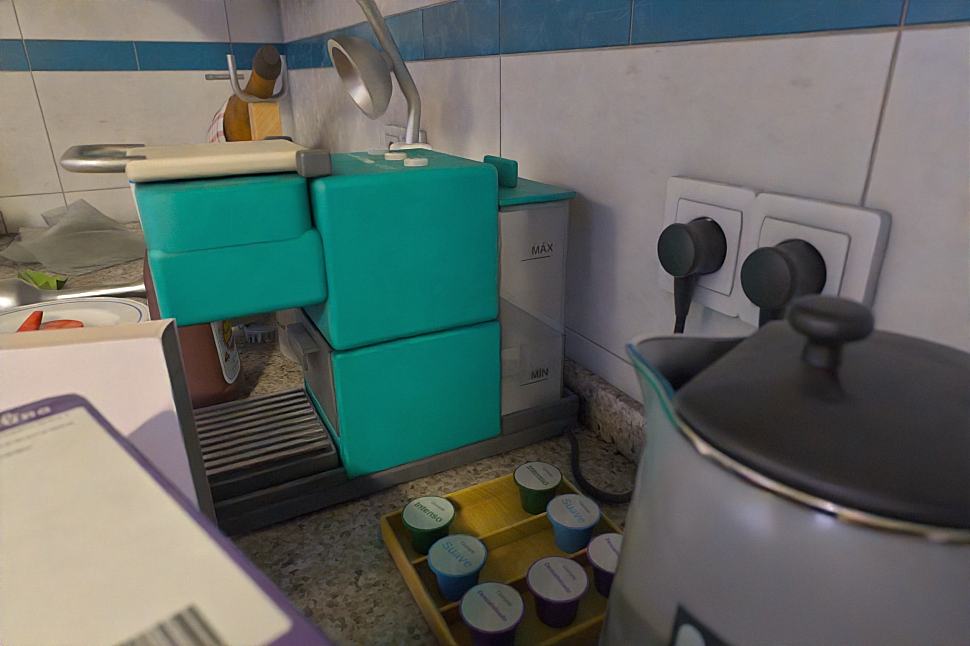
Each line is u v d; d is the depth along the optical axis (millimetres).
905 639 148
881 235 319
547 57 557
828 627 155
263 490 445
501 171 515
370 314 436
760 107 375
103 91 1358
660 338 246
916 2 291
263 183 378
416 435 489
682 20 415
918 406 169
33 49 1280
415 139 710
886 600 148
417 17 785
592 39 498
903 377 184
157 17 1360
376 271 428
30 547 167
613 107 491
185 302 376
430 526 410
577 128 537
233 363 618
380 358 451
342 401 449
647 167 470
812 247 352
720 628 175
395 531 446
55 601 149
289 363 724
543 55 562
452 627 369
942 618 145
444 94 757
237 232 377
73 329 322
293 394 551
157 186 365
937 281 305
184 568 159
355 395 452
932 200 301
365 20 955
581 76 519
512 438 537
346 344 436
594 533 444
